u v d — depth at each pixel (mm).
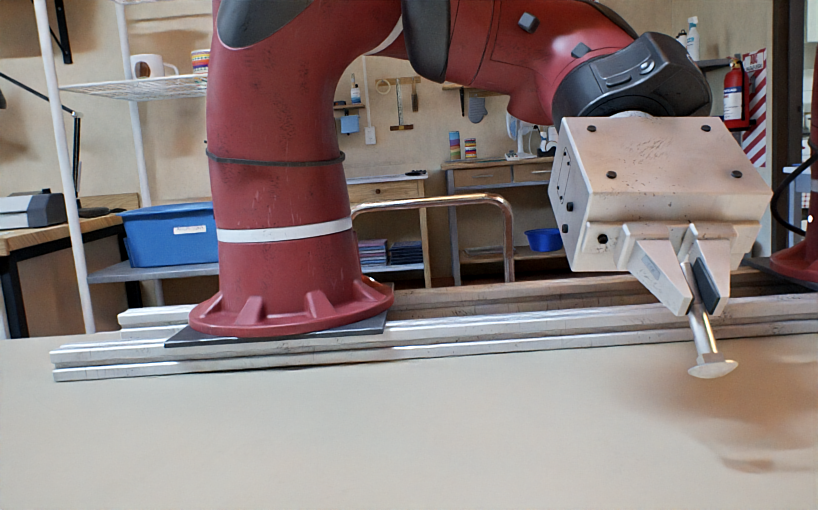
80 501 390
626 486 359
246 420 493
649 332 593
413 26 526
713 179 387
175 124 1901
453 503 356
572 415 456
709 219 390
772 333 589
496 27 516
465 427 450
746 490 346
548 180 4347
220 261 647
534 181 4351
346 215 654
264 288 613
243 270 618
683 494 347
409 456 414
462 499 359
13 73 1893
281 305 613
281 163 592
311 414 495
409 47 544
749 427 417
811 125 655
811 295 602
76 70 1886
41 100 1902
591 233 389
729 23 3801
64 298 1599
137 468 428
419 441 434
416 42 531
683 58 448
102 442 473
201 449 449
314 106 592
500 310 736
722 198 380
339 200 641
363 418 479
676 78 449
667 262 365
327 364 611
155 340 630
